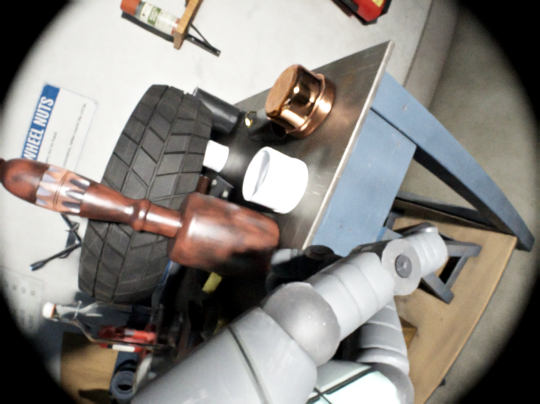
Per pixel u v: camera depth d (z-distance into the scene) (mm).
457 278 616
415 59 1020
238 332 53
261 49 784
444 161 316
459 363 690
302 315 54
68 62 589
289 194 256
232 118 579
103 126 667
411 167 1114
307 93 253
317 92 258
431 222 733
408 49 1017
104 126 668
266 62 801
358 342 67
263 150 273
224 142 659
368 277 65
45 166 186
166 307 541
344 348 92
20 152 588
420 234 82
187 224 220
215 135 748
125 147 276
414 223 782
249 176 295
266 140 380
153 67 679
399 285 68
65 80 598
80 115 633
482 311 542
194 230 220
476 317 541
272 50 798
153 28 651
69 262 711
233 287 330
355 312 60
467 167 343
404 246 72
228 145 610
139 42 648
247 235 244
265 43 784
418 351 633
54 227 673
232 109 579
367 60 236
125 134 283
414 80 1039
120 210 214
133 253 284
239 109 635
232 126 587
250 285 292
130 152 275
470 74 962
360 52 250
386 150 274
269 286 124
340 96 258
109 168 268
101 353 807
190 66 717
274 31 785
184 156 312
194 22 688
